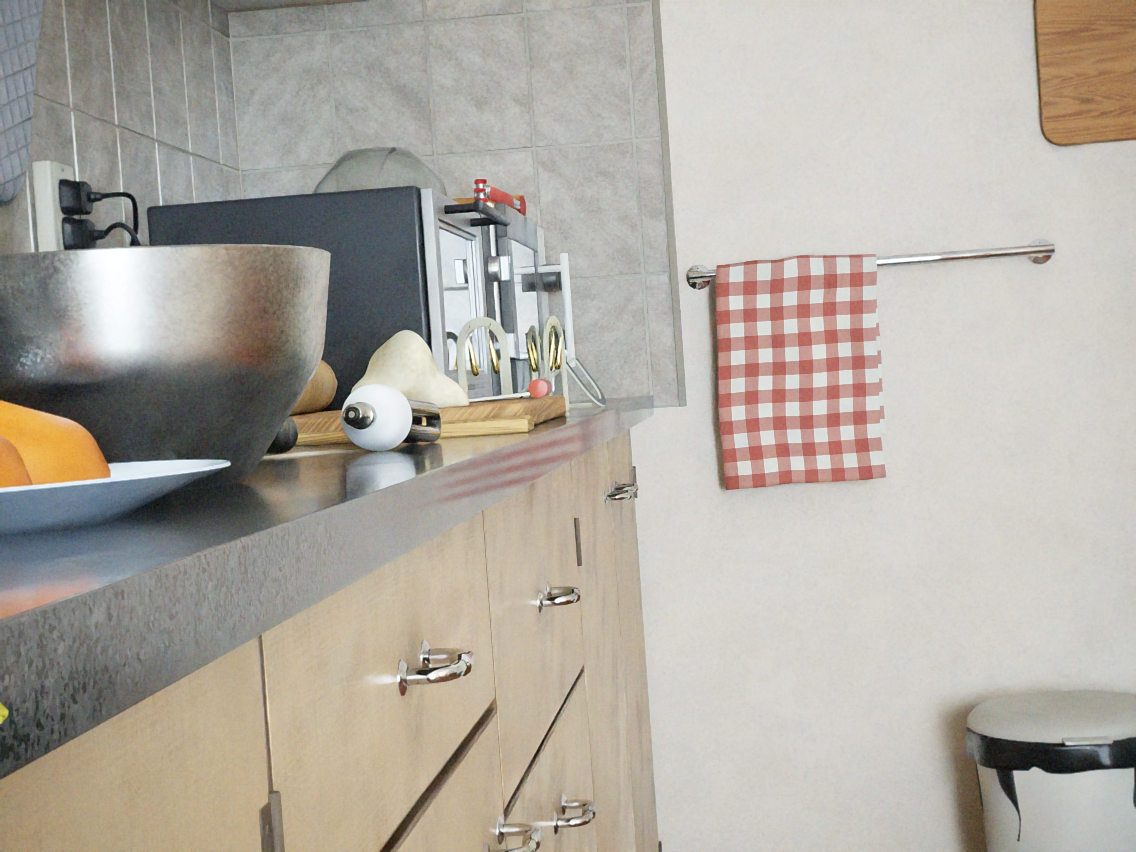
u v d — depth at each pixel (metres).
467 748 1.106
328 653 0.769
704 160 2.742
